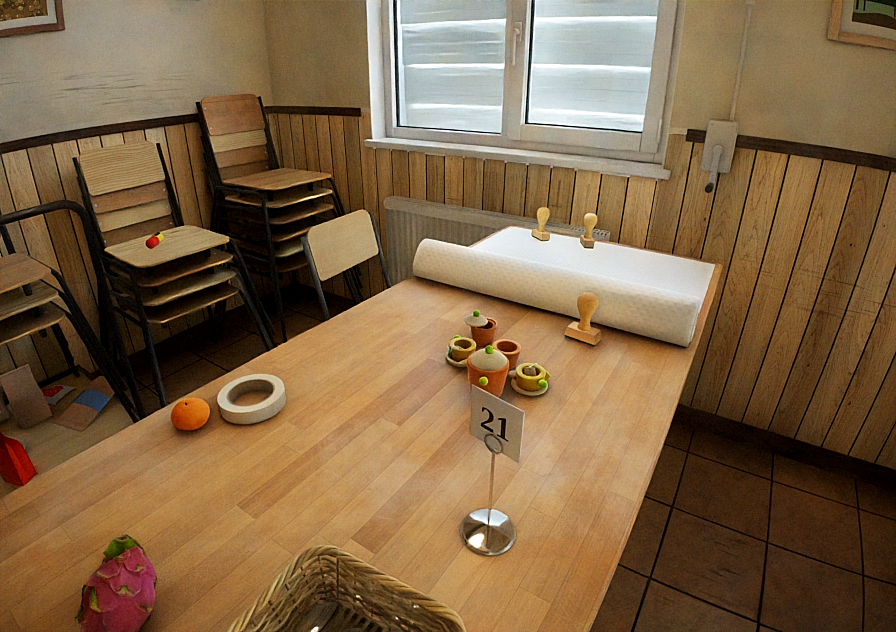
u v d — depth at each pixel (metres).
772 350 1.613
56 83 1.633
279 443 0.739
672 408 0.821
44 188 1.702
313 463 0.702
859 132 1.247
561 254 1.525
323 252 1.551
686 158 1.549
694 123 1.495
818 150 1.323
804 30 1.229
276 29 2.299
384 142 2.164
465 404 0.831
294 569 0.469
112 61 1.786
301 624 0.470
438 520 0.613
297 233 2.157
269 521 0.606
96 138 1.822
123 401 1.576
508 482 0.672
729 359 1.711
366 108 2.184
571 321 1.112
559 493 0.654
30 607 0.460
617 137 1.713
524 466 0.700
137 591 0.438
